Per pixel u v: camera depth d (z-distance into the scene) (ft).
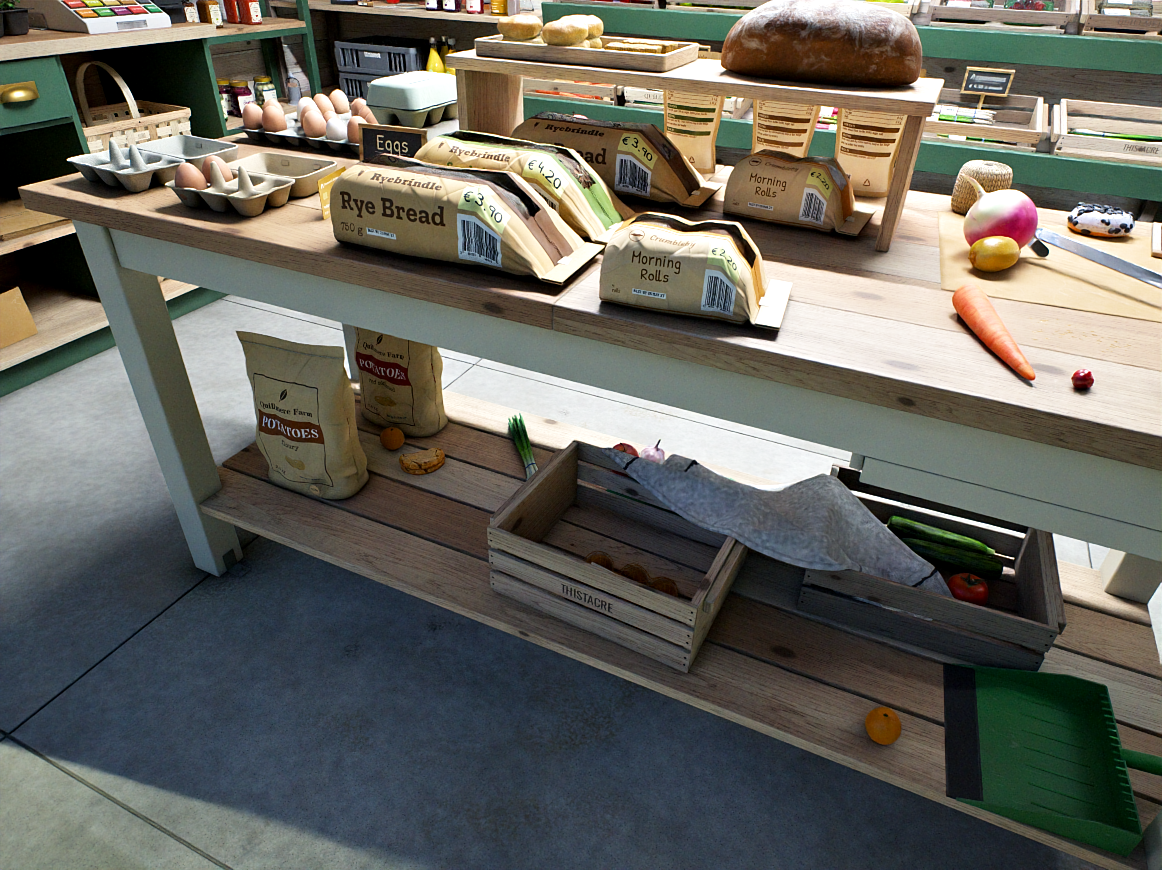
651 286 2.604
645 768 4.106
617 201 3.441
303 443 4.739
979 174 3.641
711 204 3.818
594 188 3.329
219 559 5.183
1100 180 6.654
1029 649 3.872
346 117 5.025
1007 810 3.240
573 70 3.444
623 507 4.814
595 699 4.469
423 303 3.221
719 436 6.870
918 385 2.315
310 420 4.649
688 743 4.240
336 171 3.519
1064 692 3.773
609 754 4.171
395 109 3.941
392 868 3.636
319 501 4.998
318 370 4.538
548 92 8.697
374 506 4.920
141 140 7.853
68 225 7.187
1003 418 2.254
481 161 3.315
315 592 5.134
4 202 7.723
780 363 2.474
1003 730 3.610
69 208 3.675
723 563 3.881
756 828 3.843
